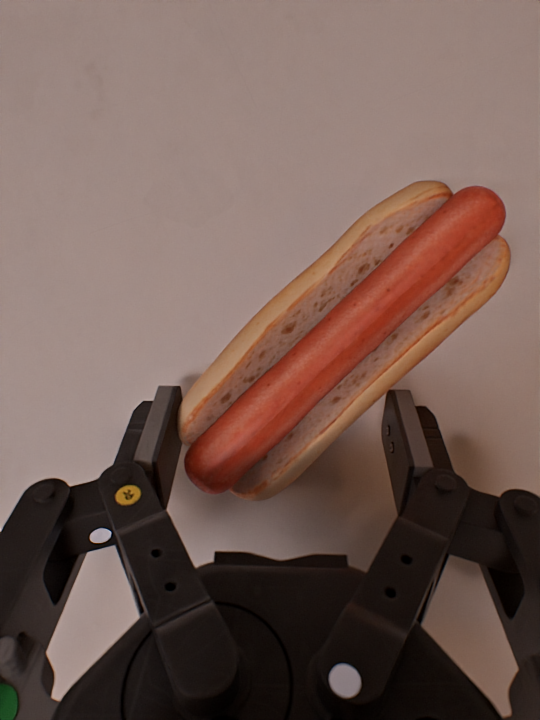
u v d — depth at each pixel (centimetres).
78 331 20.0
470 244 15.9
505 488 19.5
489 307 19.7
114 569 19.8
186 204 20.0
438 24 19.9
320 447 16.8
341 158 19.9
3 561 12.0
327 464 19.7
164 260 20.0
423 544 11.7
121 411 19.9
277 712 9.6
